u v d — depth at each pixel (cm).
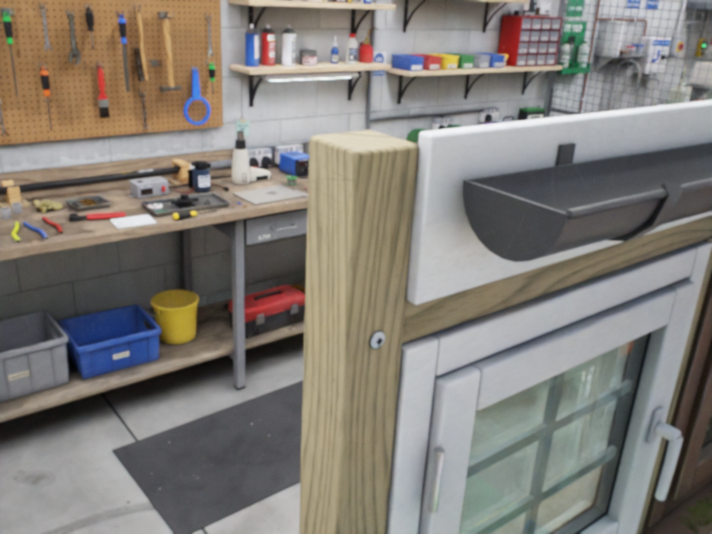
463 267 66.8
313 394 68.5
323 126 379.8
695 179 84.9
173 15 307.1
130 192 302.6
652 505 124.6
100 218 268.7
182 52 315.1
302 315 350.1
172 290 332.1
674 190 62.1
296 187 325.9
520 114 466.4
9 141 283.1
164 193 303.3
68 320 306.8
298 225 315.7
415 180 60.6
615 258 87.7
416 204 61.5
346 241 59.0
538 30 435.9
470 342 72.9
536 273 77.9
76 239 249.6
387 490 73.2
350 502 70.0
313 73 343.4
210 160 342.2
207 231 356.8
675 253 97.1
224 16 324.2
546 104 482.2
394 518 75.1
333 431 66.8
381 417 68.6
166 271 349.9
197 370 340.7
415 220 62.0
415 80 409.6
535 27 433.2
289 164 342.4
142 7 297.8
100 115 298.0
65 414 301.5
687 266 99.5
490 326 74.2
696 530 127.7
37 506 249.3
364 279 60.7
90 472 267.7
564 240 55.7
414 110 417.0
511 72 458.7
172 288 355.2
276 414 308.8
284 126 364.4
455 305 70.7
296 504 257.3
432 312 68.8
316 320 65.4
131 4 294.6
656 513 126.0
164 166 328.4
